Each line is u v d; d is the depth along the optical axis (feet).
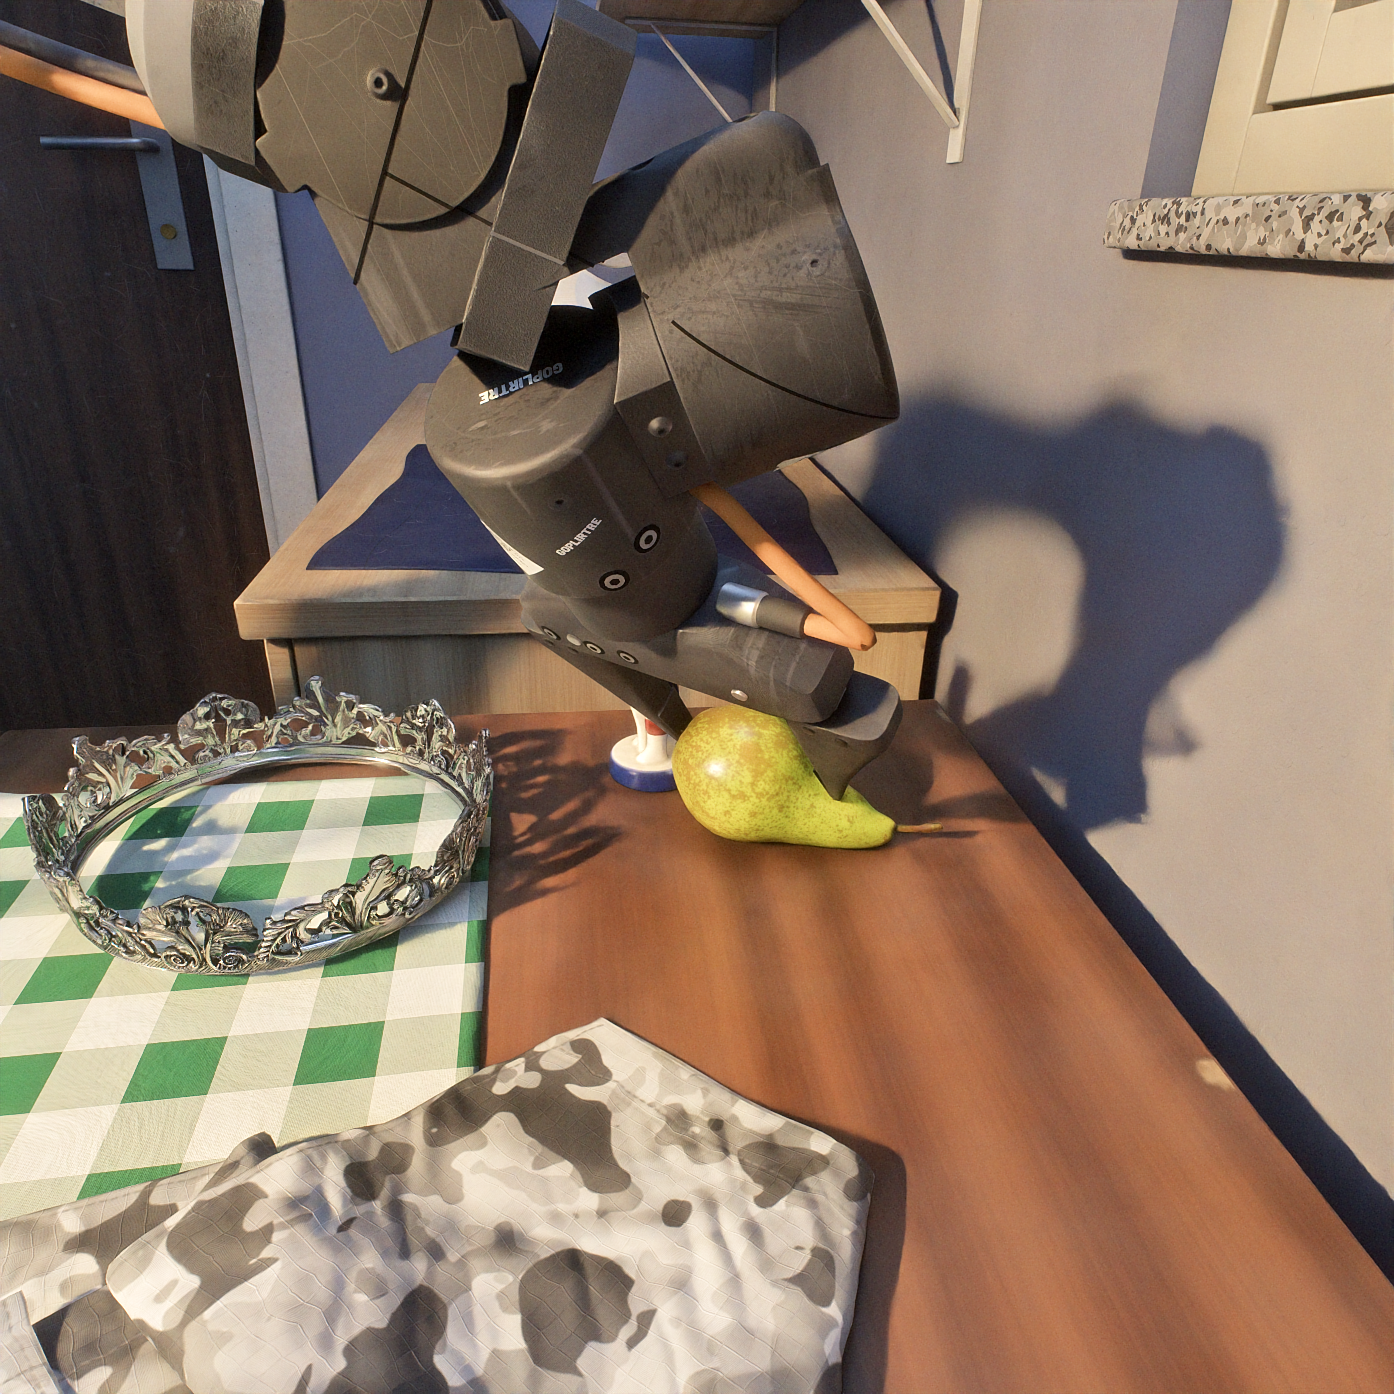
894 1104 1.010
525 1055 1.046
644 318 0.730
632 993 1.145
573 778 1.580
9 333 4.251
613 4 3.336
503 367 0.796
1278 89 1.245
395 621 1.942
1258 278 1.169
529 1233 0.853
